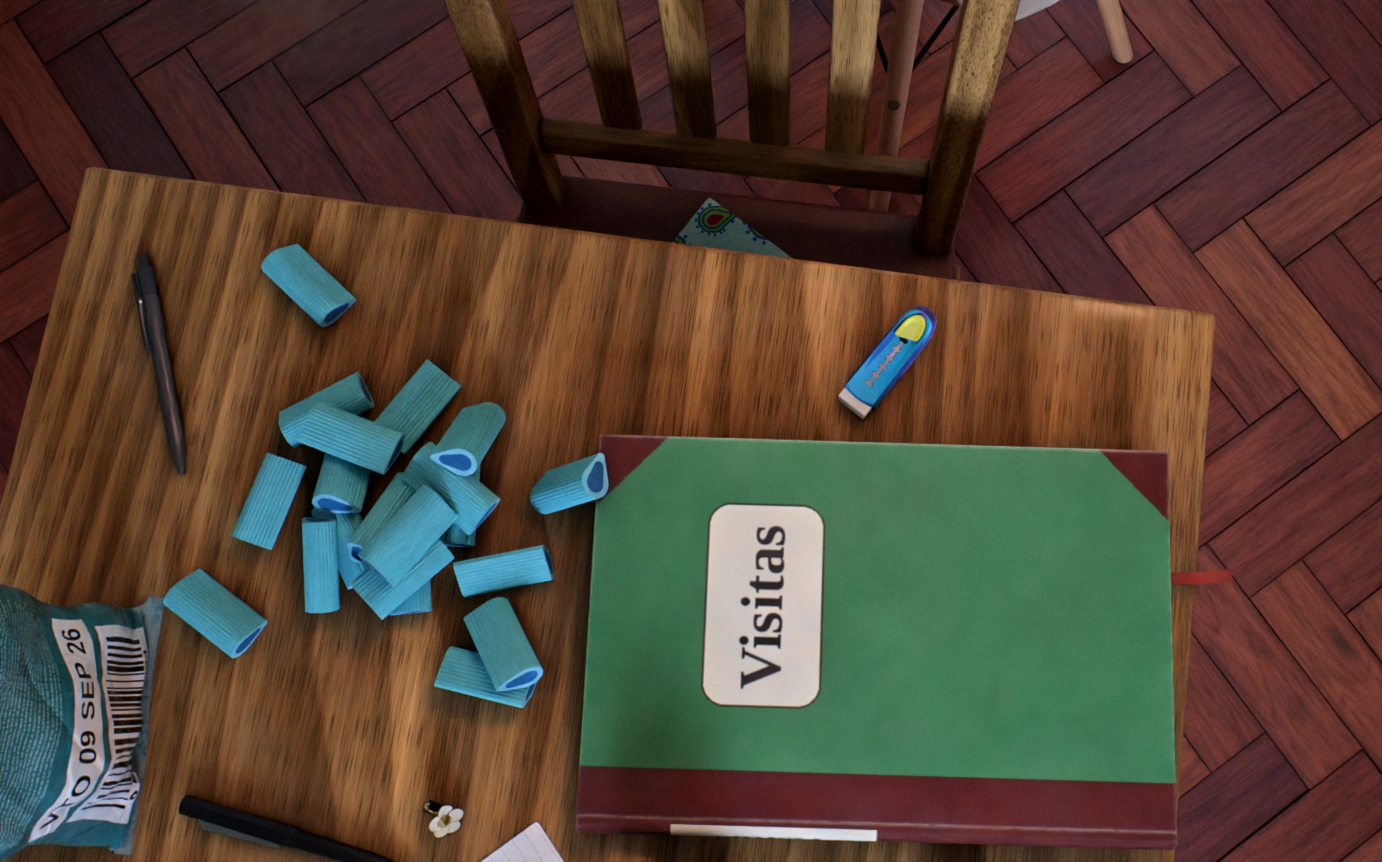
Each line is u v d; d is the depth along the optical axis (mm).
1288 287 1610
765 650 767
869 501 784
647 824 748
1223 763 1503
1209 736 1506
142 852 771
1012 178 1635
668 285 838
